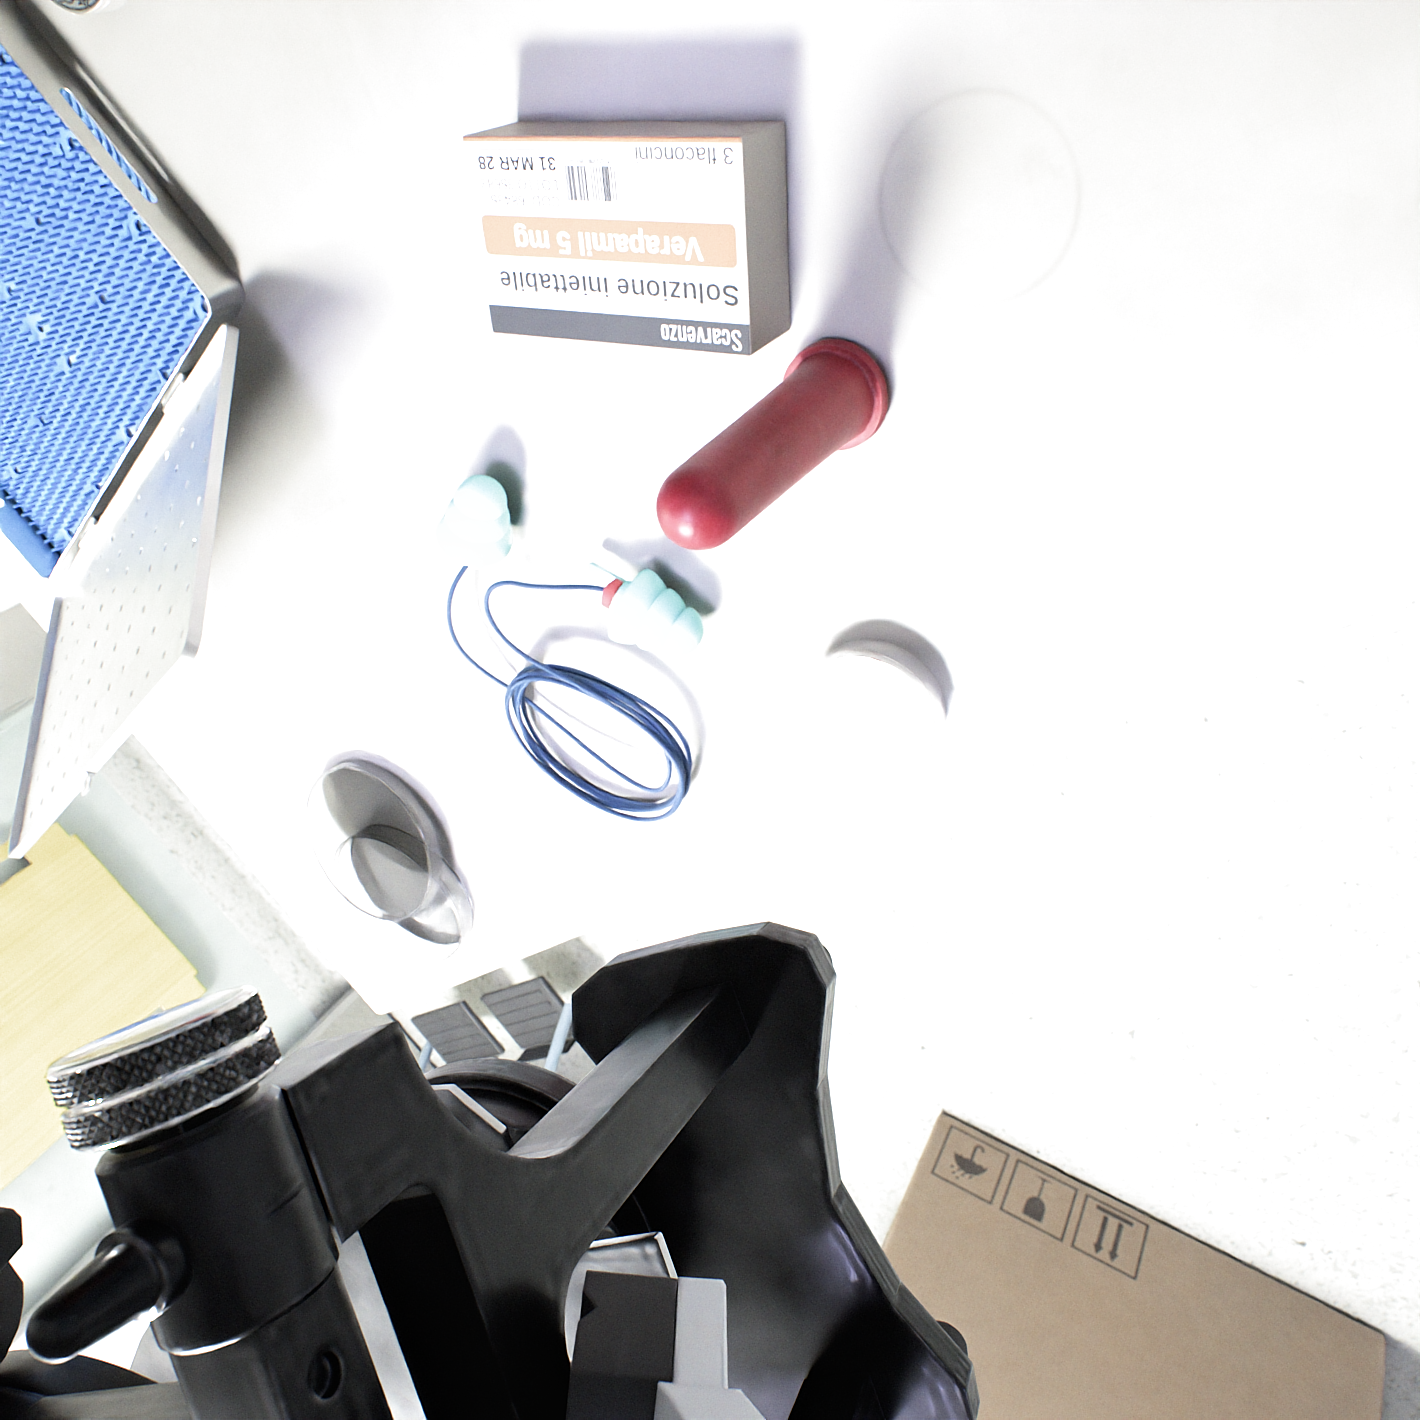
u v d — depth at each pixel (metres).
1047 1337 1.661
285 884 0.731
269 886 0.742
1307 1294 1.758
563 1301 0.126
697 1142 0.193
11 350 0.583
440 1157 0.116
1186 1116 1.691
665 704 0.498
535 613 0.507
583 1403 0.108
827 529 0.417
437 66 0.396
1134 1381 1.626
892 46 0.327
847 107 0.341
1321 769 1.329
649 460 0.438
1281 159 0.297
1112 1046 1.690
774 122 0.348
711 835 0.526
